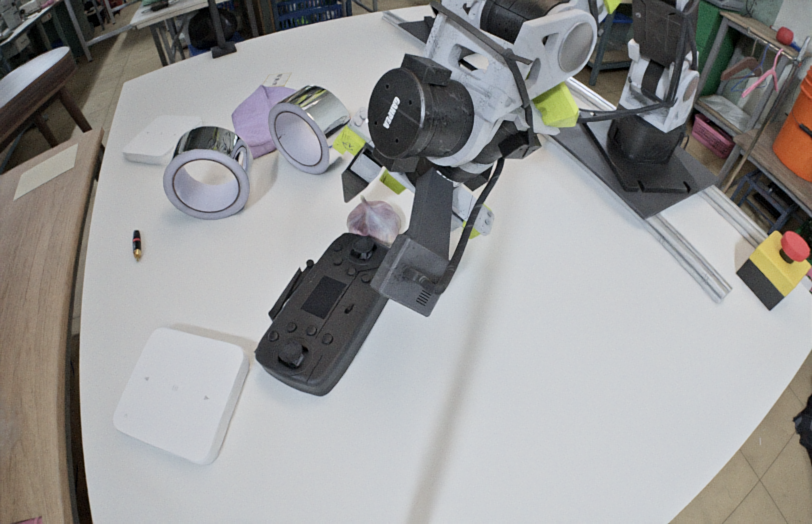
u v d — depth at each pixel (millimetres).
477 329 370
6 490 237
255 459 289
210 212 446
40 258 429
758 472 891
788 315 374
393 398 328
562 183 505
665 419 309
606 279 408
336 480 283
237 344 354
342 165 519
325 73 702
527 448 300
